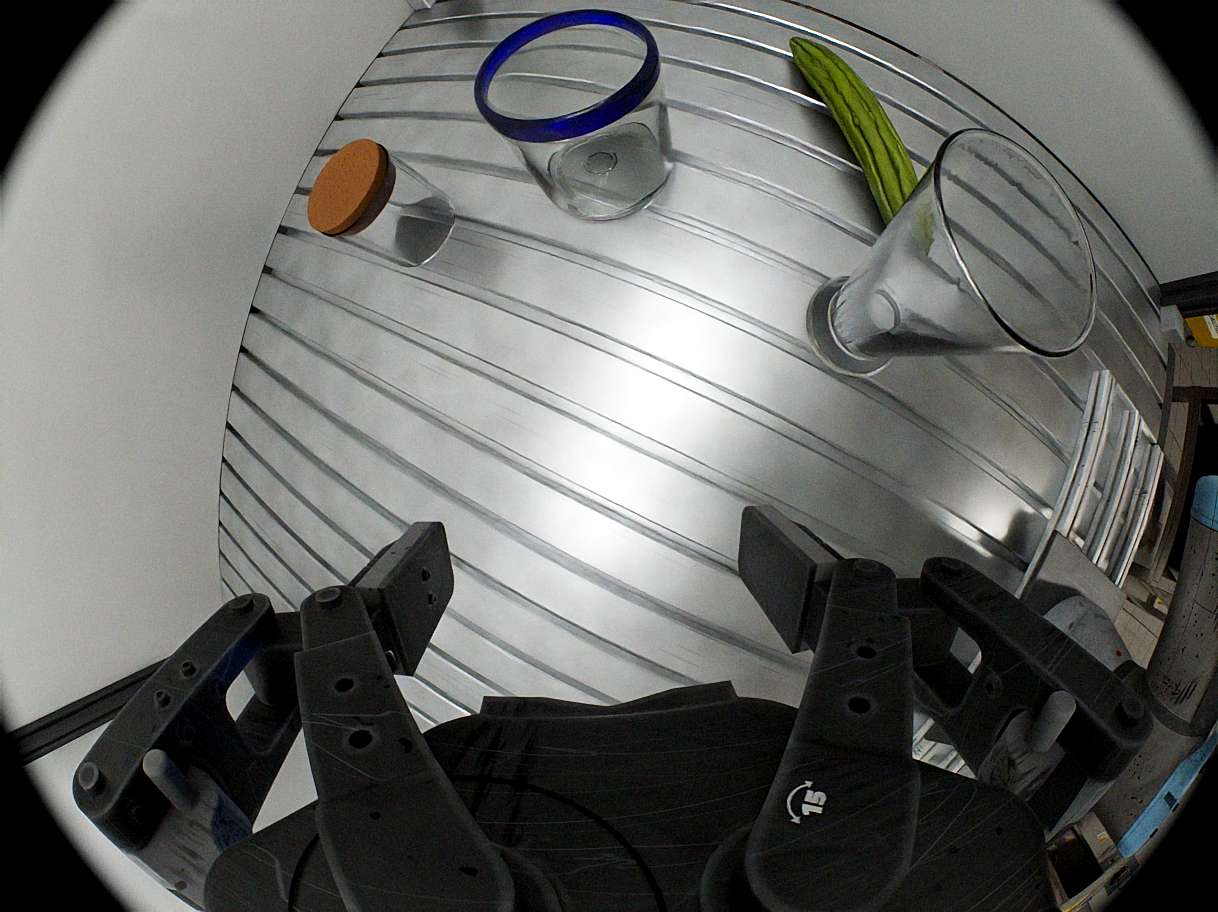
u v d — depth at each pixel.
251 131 0.196
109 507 0.186
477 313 0.257
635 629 0.258
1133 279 0.141
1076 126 0.099
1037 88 0.103
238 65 0.132
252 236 0.269
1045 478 0.190
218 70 0.117
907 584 0.066
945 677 0.054
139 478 0.224
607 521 0.254
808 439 0.237
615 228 0.235
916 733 0.222
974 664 0.206
